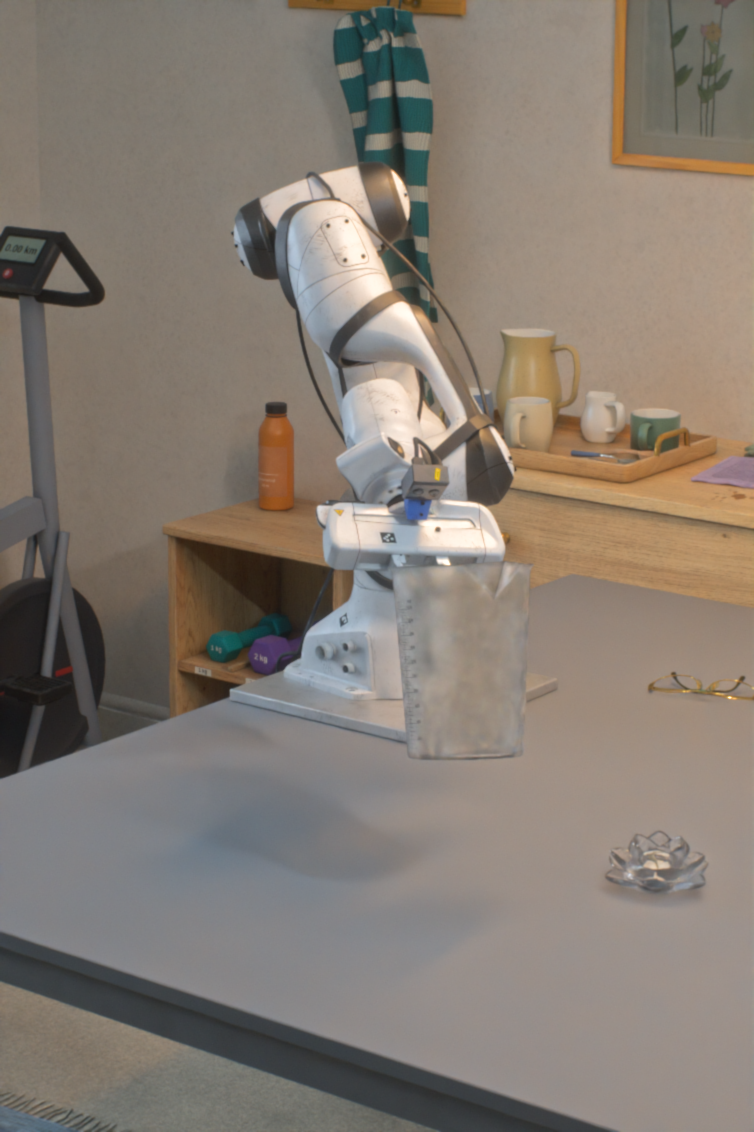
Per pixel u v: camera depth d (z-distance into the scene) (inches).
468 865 118.81
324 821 124.13
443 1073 98.33
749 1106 95.83
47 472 205.15
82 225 216.79
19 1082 164.14
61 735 211.79
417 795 127.68
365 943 110.14
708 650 151.57
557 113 187.89
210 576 203.01
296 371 206.44
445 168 194.48
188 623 201.80
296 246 127.55
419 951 109.37
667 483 170.41
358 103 193.92
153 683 221.94
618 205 186.38
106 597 223.25
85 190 215.86
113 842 121.26
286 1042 103.17
